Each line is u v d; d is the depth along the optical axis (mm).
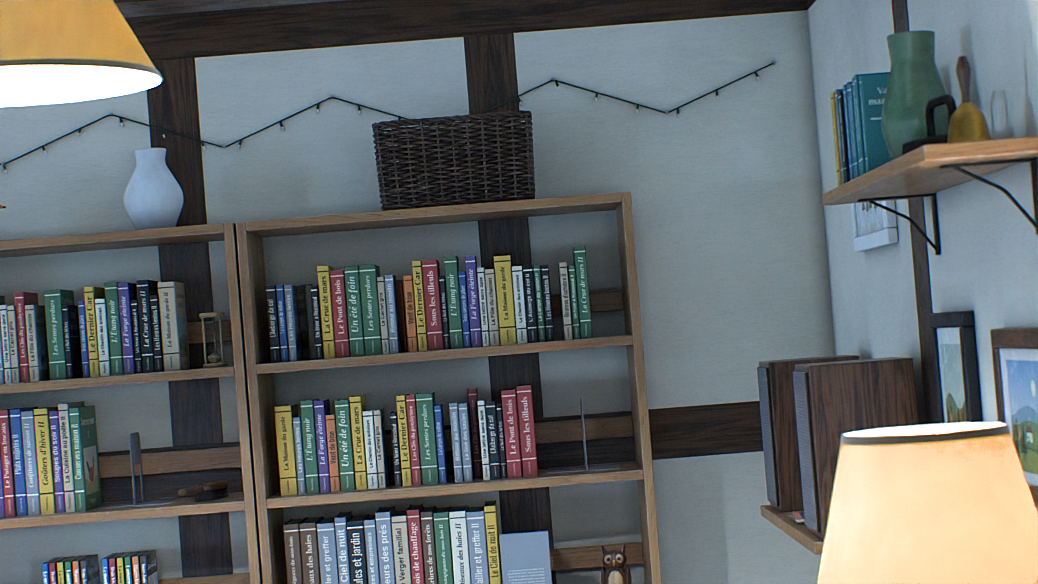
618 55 4954
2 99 3158
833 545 2515
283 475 4678
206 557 4924
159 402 4933
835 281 4846
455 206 4630
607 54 4954
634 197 4946
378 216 4630
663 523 4929
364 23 4953
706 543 4928
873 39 4117
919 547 2423
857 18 4279
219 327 4710
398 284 4835
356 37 4952
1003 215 3149
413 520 4679
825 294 4942
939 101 3075
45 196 4944
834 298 4881
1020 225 3049
